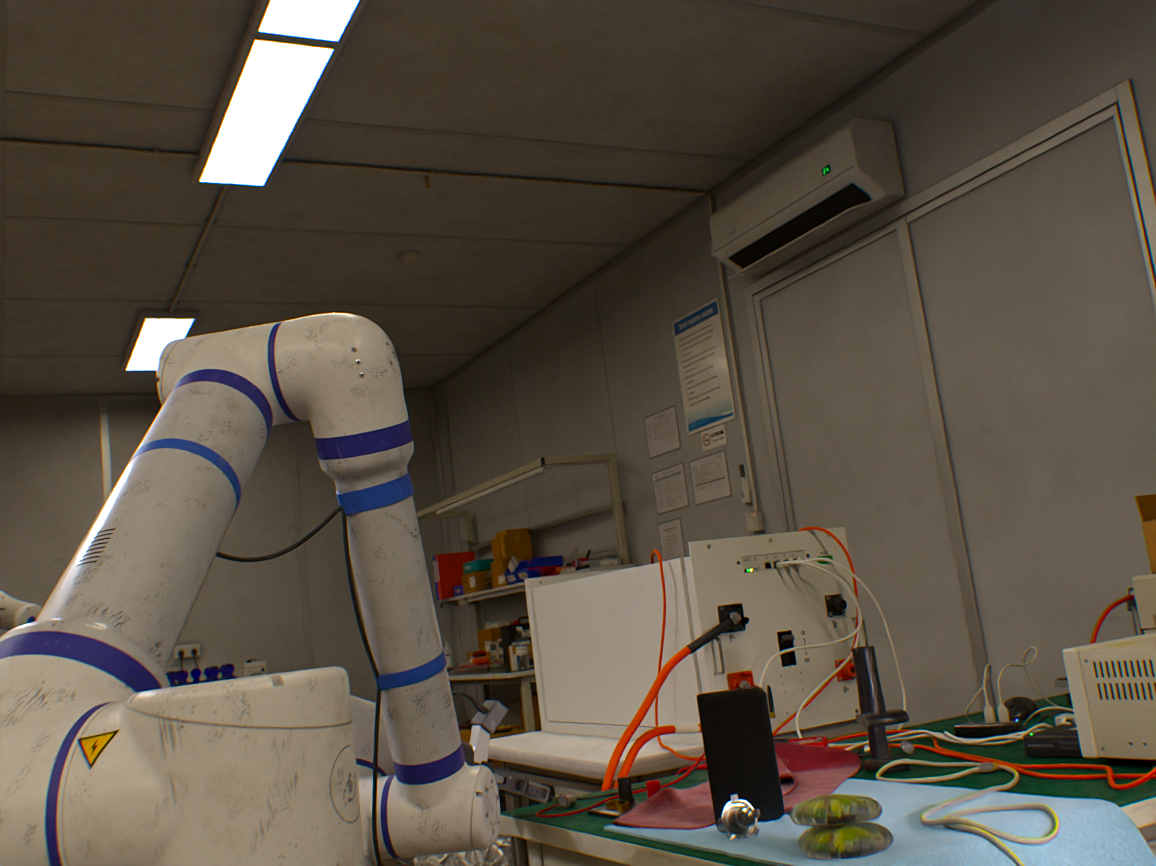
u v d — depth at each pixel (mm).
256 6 3487
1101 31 3626
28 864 778
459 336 7707
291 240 5541
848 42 4243
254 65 3785
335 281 6237
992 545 4093
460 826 1372
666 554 6075
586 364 6816
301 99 4056
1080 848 1146
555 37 3939
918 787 1453
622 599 2399
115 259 5498
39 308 6066
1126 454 3598
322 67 3853
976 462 4146
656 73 4296
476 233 5767
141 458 1148
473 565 7726
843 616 2274
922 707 4431
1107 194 3627
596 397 6719
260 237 5450
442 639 8809
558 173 5132
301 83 3943
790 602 2226
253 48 3679
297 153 4591
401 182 5011
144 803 769
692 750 2102
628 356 6367
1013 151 3936
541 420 7398
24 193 4642
